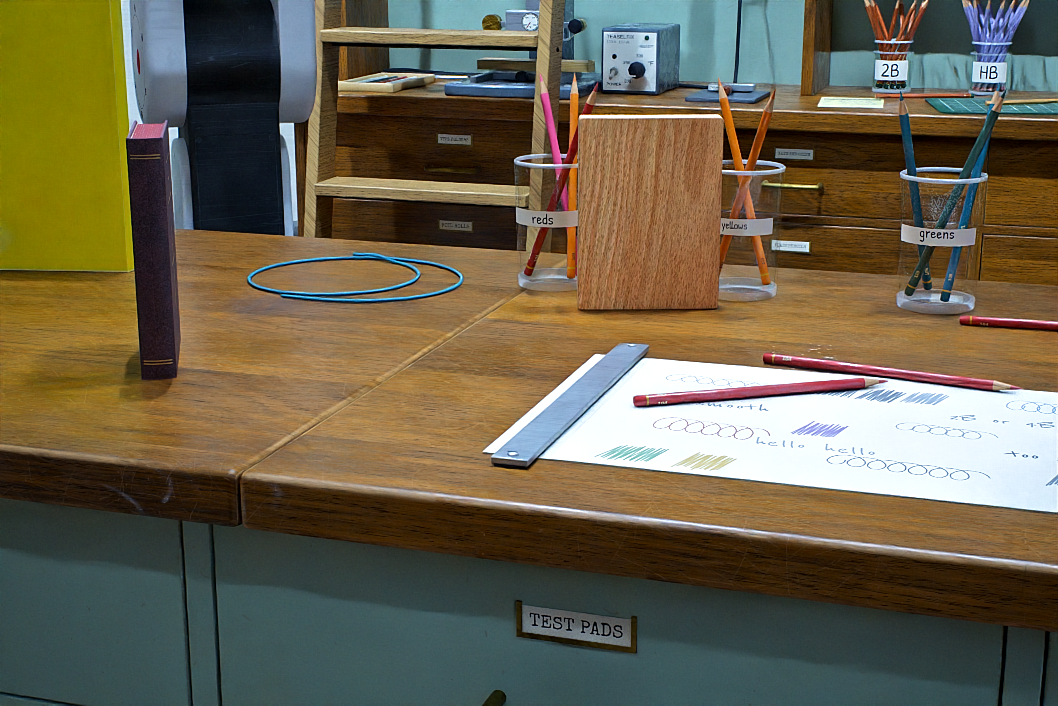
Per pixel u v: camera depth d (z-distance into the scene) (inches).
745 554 32.15
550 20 102.40
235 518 35.84
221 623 37.78
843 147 104.53
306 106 76.73
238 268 56.36
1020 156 101.23
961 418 39.16
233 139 75.72
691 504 33.50
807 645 33.27
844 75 118.77
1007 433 38.01
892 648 32.70
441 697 36.37
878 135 103.65
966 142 102.04
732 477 35.00
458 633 35.83
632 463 35.91
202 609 37.86
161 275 41.98
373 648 36.63
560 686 35.34
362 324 48.51
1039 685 31.92
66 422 39.03
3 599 39.66
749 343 46.30
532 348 45.77
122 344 46.22
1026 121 99.40
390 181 108.60
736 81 115.99
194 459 36.33
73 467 36.82
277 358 44.73
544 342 46.42
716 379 42.50
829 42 117.60
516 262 57.35
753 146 49.78
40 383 42.32
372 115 114.39
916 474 35.19
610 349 45.66
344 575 36.40
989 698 32.31
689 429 38.31
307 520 35.19
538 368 43.72
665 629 34.20
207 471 35.78
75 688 39.63
